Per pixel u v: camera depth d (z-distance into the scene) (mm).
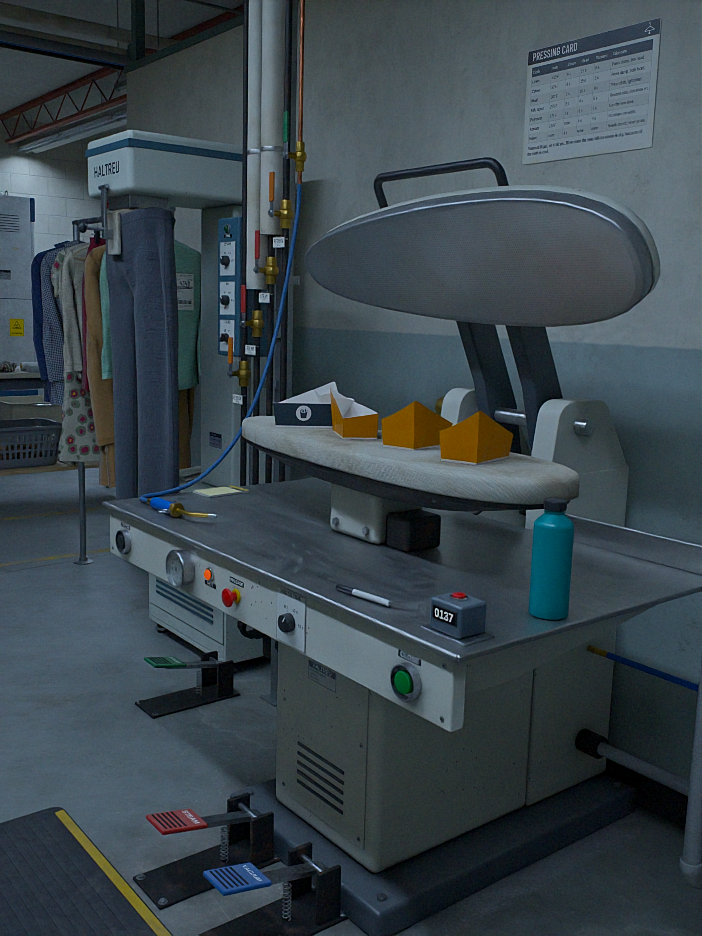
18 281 7890
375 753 1983
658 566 1936
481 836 2196
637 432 2404
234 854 2204
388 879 2020
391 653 1543
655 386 2351
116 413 3312
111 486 3900
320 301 3440
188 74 4069
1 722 2876
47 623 3770
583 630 1753
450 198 2011
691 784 1776
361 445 2019
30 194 10129
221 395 3376
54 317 4180
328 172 3340
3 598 4070
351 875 2031
